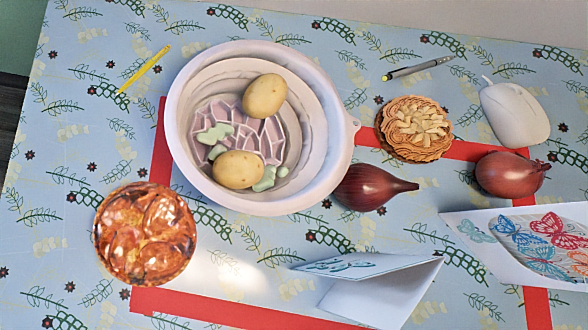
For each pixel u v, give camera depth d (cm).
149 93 56.1
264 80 47.6
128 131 54.6
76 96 56.2
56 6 60.4
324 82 46.2
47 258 50.1
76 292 48.9
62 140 54.4
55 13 60.1
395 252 49.4
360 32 58.0
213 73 50.7
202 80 50.5
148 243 47.1
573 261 38.7
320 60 56.9
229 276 49.0
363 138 53.6
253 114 49.4
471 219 46.4
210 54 47.5
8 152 141.0
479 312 47.3
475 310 47.4
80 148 54.1
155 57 56.4
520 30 54.7
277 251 49.7
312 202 42.6
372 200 45.2
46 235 50.9
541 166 44.7
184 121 52.5
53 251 50.3
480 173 49.2
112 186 52.5
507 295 47.7
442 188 51.5
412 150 50.5
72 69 57.4
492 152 50.6
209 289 48.7
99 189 52.4
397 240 49.8
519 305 47.4
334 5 56.0
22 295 48.9
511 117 50.9
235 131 53.4
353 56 57.0
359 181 45.7
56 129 54.9
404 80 55.8
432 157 50.6
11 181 53.0
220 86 53.6
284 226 50.6
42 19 95.9
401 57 56.8
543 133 49.8
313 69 46.6
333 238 50.0
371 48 57.3
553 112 54.0
